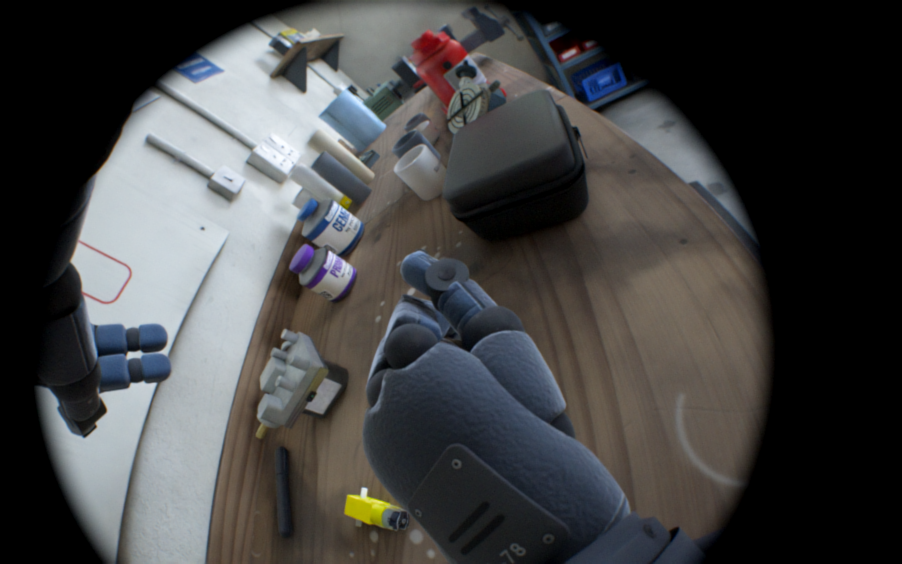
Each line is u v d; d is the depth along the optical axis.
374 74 1.421
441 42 0.325
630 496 0.125
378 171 0.638
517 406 0.073
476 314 0.097
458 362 0.083
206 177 0.516
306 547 0.284
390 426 0.088
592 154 0.229
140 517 0.275
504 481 0.064
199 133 0.517
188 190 0.475
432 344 0.091
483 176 0.204
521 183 0.195
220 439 0.412
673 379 0.132
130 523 0.261
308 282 0.417
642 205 0.178
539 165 0.175
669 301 0.147
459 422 0.074
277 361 0.354
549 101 0.188
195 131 0.508
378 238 0.462
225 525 0.348
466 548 0.068
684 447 0.115
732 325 0.113
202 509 0.348
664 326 0.145
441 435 0.077
